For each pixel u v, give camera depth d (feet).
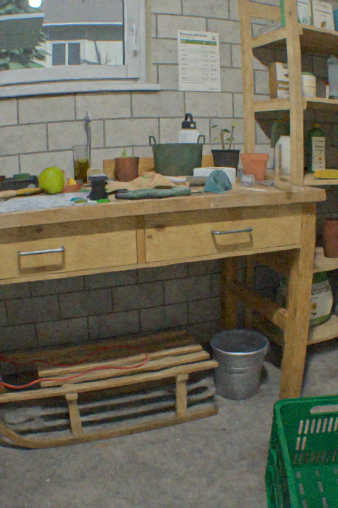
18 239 3.945
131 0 5.992
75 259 4.178
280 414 4.009
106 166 6.215
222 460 4.552
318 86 6.901
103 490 4.079
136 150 6.378
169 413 5.528
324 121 7.388
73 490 4.049
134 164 5.892
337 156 7.644
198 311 7.322
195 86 6.449
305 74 5.735
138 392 6.046
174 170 5.668
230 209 4.625
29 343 6.445
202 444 4.864
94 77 6.113
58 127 5.915
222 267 7.132
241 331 6.209
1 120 5.609
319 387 5.907
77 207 3.979
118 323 6.879
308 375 6.266
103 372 5.043
